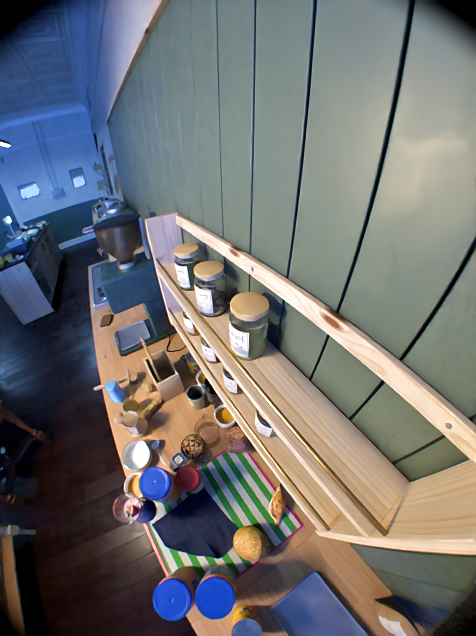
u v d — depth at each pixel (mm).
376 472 248
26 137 2822
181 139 404
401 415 223
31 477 1190
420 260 152
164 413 823
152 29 285
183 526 531
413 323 179
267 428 434
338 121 152
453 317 143
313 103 159
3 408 1011
